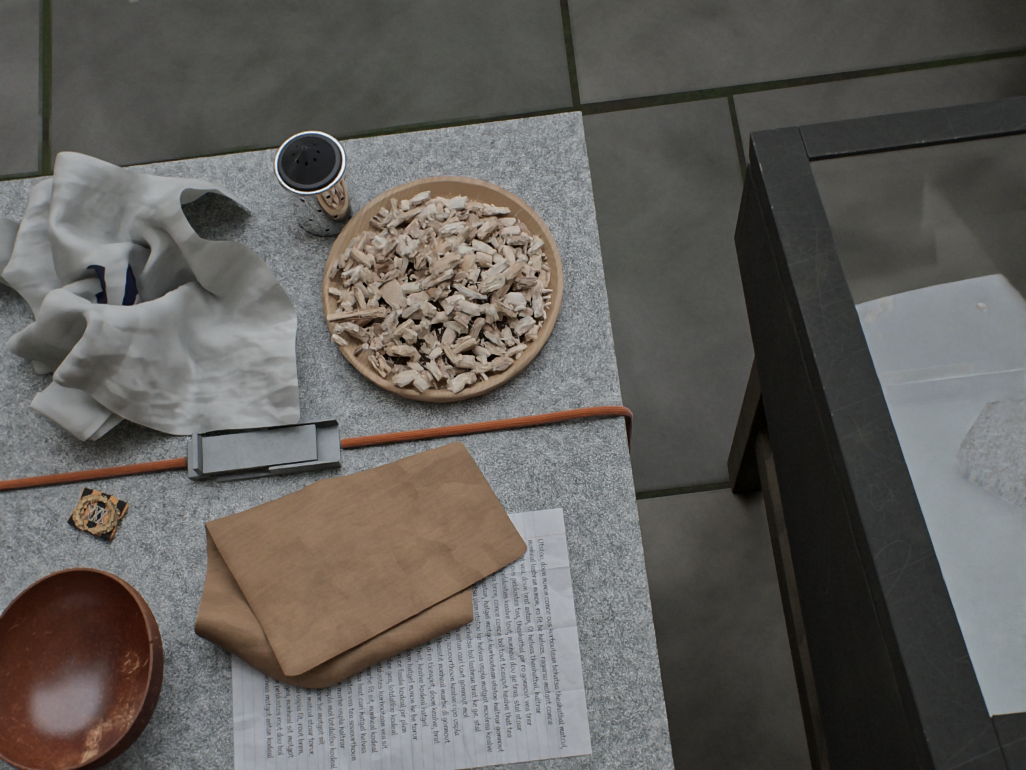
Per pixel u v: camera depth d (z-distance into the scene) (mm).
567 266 1064
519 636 968
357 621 953
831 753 1144
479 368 1020
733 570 1850
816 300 1046
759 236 1185
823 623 1106
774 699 1790
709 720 1785
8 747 921
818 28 2130
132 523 1015
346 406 1036
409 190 1077
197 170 1113
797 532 1174
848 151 1147
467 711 953
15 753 920
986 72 2084
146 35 2200
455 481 996
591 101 2114
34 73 2187
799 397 1089
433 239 1040
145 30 2203
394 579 967
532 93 2121
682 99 2107
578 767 936
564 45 2150
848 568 982
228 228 1093
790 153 1151
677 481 1897
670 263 2009
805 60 2113
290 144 1029
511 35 2159
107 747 936
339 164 1023
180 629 986
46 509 1022
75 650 973
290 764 948
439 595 963
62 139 2143
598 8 2167
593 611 972
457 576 972
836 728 1107
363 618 955
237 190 1104
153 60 2183
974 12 2122
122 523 1015
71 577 949
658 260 2012
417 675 963
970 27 2114
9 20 2224
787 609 1594
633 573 979
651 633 964
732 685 1799
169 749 957
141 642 963
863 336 1020
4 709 939
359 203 1094
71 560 1008
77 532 1015
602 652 962
